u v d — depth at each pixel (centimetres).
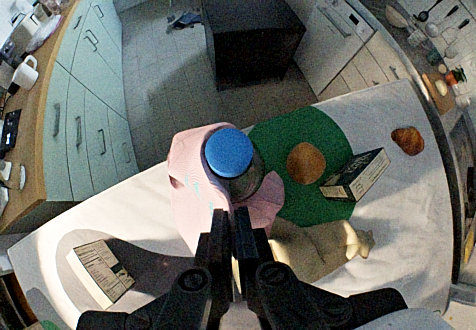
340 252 28.8
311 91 138.4
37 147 25.5
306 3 83.1
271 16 76.9
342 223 29.3
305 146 24.9
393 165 33.8
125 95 120.4
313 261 26.6
